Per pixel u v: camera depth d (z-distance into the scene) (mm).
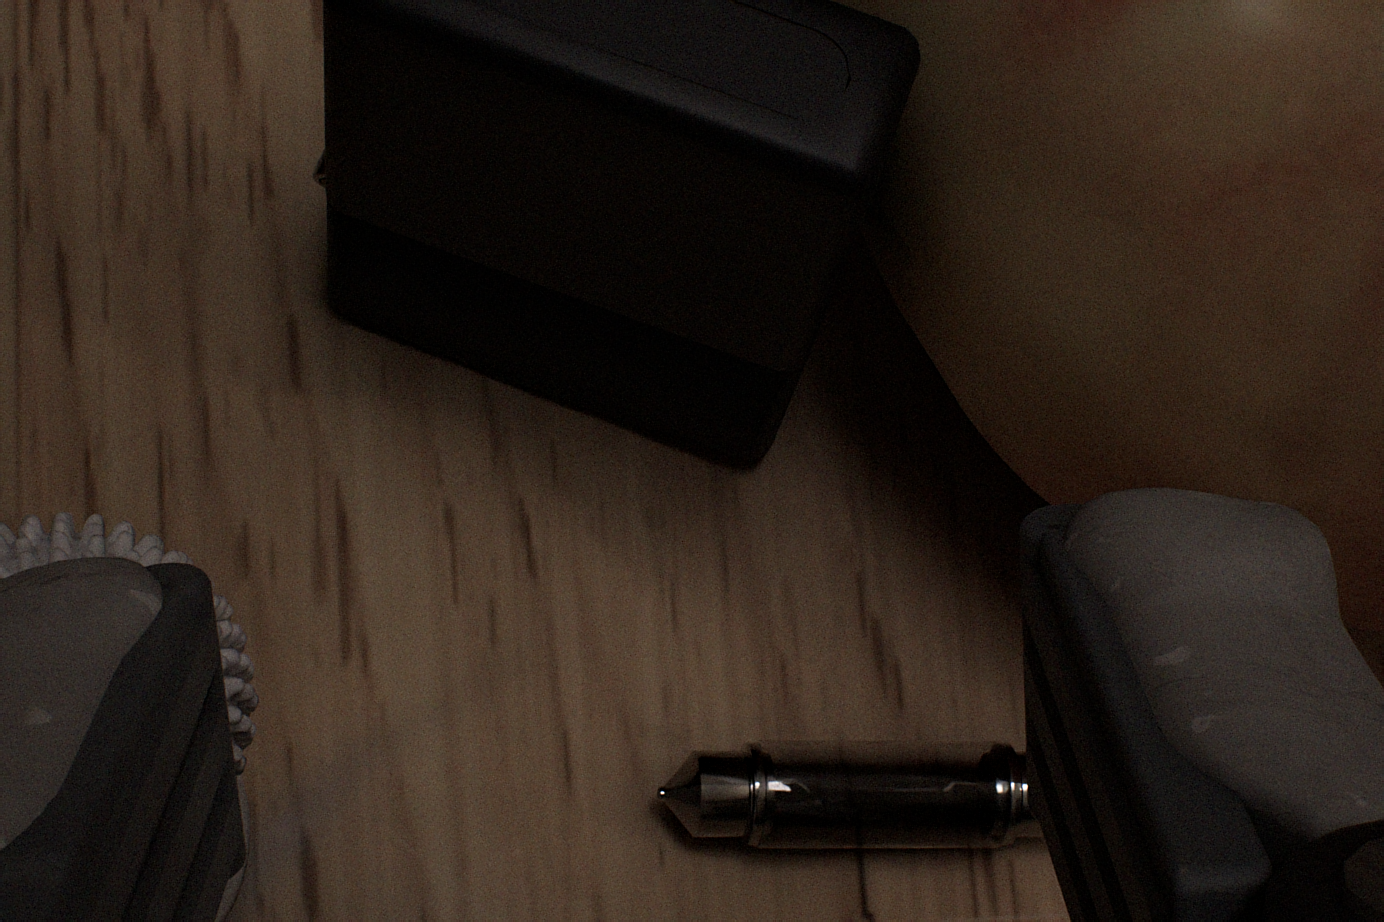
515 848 232
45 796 116
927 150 205
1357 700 118
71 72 246
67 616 130
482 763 233
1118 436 207
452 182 210
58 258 240
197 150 245
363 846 230
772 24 194
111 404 237
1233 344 196
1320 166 188
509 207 211
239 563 235
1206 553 128
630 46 192
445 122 202
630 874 233
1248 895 105
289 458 238
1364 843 104
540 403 243
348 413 240
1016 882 237
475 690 235
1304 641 123
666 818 234
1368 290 190
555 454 242
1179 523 131
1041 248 201
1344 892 101
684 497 243
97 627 129
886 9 206
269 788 230
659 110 191
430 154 207
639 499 242
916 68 196
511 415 243
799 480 245
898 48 194
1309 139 188
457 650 236
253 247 243
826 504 245
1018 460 222
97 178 243
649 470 243
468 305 230
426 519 239
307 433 239
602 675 237
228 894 223
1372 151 187
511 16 192
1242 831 108
